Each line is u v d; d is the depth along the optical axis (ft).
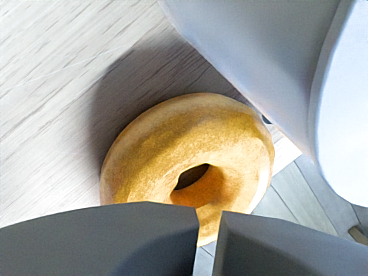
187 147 0.630
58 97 0.624
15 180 0.677
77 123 0.663
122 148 0.633
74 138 0.677
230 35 0.384
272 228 0.235
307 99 0.301
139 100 0.686
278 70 0.323
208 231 0.771
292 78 0.308
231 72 0.429
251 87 0.393
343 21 0.247
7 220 0.717
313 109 0.287
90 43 0.596
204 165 0.840
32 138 0.646
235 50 0.386
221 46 0.416
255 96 0.397
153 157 0.622
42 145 0.660
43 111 0.627
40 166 0.681
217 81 0.730
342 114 0.287
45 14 0.548
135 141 0.627
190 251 0.208
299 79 0.300
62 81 0.612
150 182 0.637
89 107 0.655
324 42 0.261
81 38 0.586
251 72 0.372
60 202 0.743
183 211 0.258
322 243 0.207
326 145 0.306
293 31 0.295
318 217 7.158
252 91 0.396
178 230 0.190
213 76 0.720
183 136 0.621
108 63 0.625
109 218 0.197
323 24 0.268
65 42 0.580
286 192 6.324
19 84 0.588
